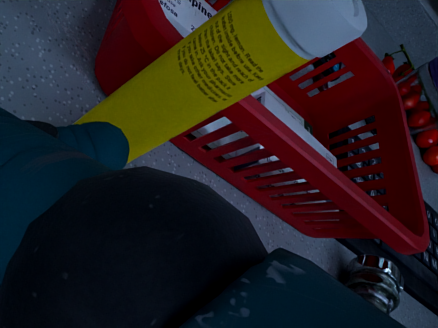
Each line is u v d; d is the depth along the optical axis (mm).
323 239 364
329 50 128
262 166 271
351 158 376
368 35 670
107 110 178
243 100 210
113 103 175
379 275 334
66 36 256
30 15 244
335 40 123
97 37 273
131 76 232
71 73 248
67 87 243
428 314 447
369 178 424
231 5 137
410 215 319
